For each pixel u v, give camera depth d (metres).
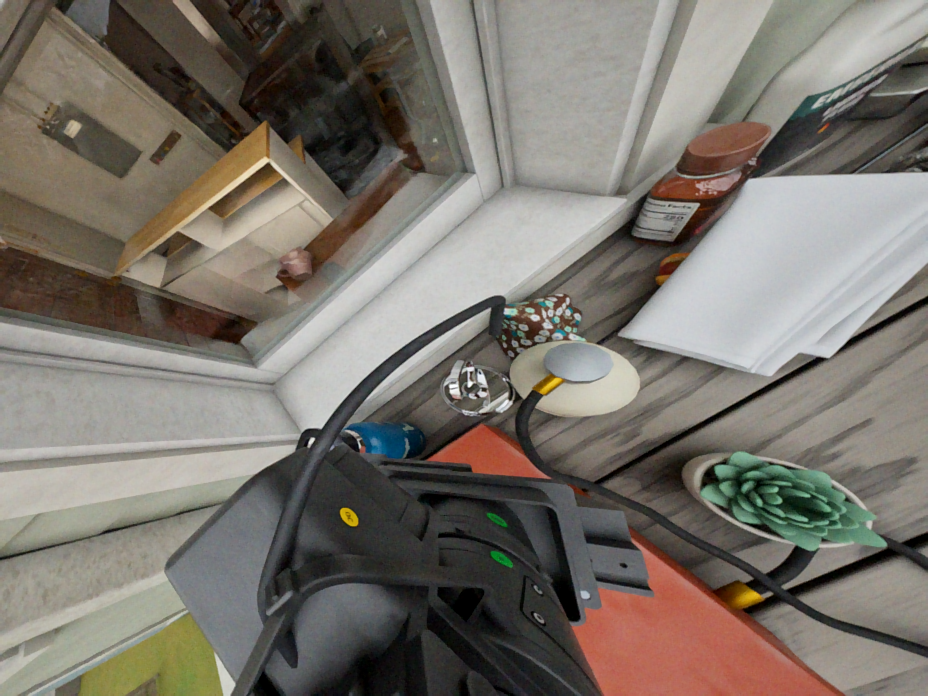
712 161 0.268
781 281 0.262
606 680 0.218
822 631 0.231
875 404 0.256
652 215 0.347
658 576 0.223
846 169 0.321
